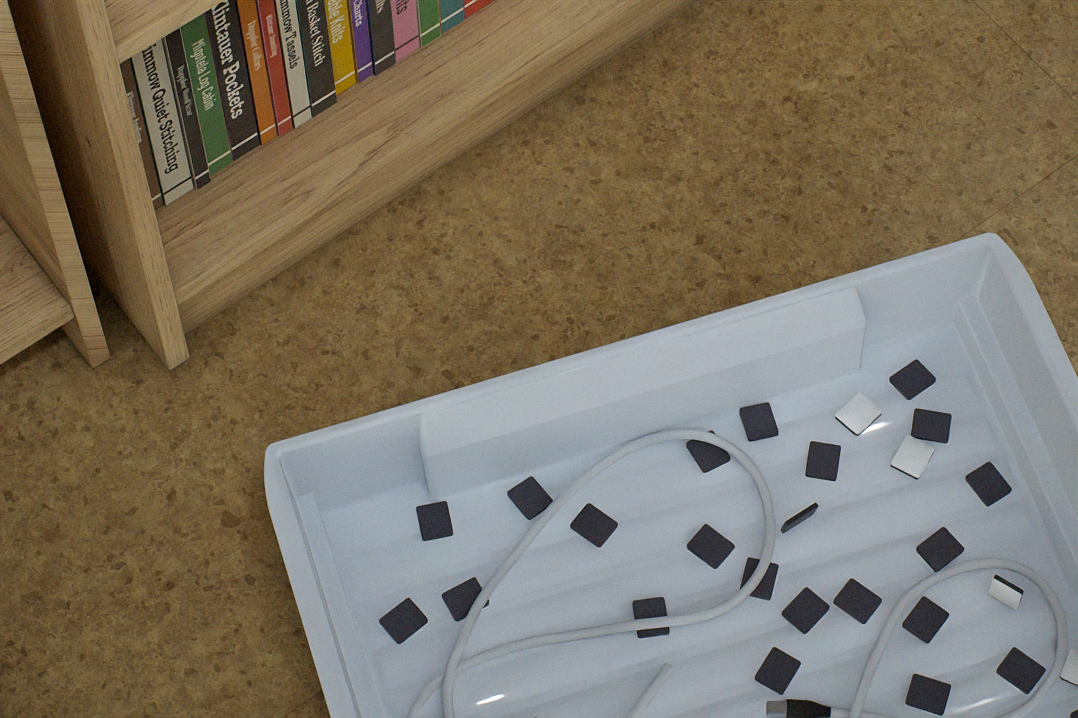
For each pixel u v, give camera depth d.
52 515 2.266
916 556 2.243
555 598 2.227
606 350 2.223
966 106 2.462
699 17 2.508
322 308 2.361
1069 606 2.224
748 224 2.402
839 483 2.276
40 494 2.275
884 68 2.481
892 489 2.276
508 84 2.363
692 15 2.509
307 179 2.307
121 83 1.989
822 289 2.251
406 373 2.330
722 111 2.459
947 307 2.331
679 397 2.270
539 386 2.218
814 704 2.170
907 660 2.199
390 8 2.298
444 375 2.329
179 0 1.983
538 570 2.236
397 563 2.239
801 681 2.192
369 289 2.370
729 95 2.467
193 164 2.268
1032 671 2.190
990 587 2.216
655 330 2.232
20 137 2.039
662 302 2.364
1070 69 2.481
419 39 2.363
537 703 2.185
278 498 2.159
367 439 2.204
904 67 2.482
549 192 2.417
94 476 2.283
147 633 2.215
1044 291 2.370
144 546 2.252
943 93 2.469
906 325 2.332
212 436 2.301
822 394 2.319
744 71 2.480
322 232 2.374
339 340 2.346
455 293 2.368
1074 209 2.410
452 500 2.271
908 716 2.176
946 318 2.344
